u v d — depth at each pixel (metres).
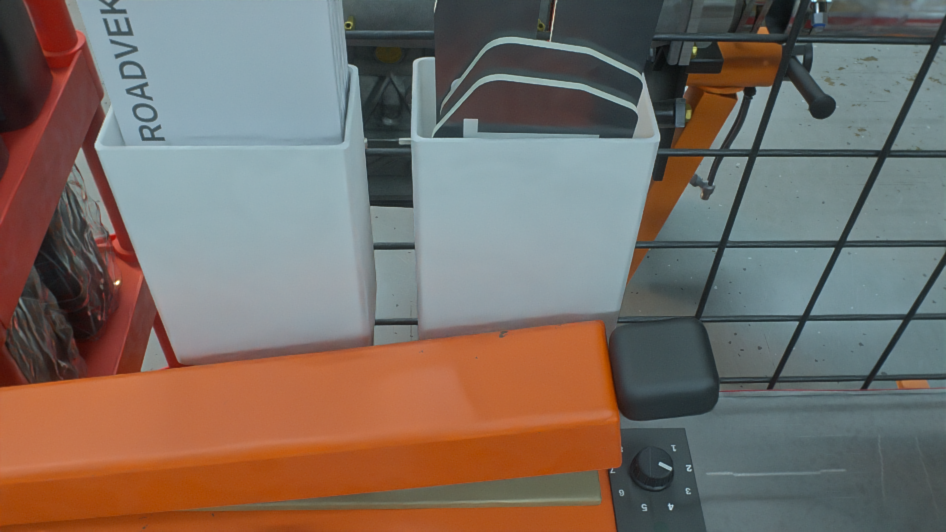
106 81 0.384
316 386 0.446
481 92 0.365
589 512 0.516
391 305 1.831
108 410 0.455
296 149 0.387
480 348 0.446
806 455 0.597
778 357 1.767
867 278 1.917
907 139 2.243
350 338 0.491
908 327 1.827
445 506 0.512
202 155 0.388
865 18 0.728
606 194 0.414
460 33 0.342
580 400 0.418
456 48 0.350
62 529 0.499
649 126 0.402
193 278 0.449
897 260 1.956
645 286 1.885
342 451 0.425
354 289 0.460
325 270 0.448
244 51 0.375
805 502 0.573
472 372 0.437
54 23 1.027
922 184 2.128
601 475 0.532
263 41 0.371
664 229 2.000
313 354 0.461
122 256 1.320
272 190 0.405
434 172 0.400
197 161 0.390
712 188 1.290
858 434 0.609
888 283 1.909
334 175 0.399
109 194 1.232
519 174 0.402
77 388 0.468
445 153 0.392
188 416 0.445
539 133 0.390
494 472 0.444
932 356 1.778
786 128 2.257
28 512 0.464
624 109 0.374
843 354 1.776
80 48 1.062
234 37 0.369
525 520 0.512
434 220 0.423
